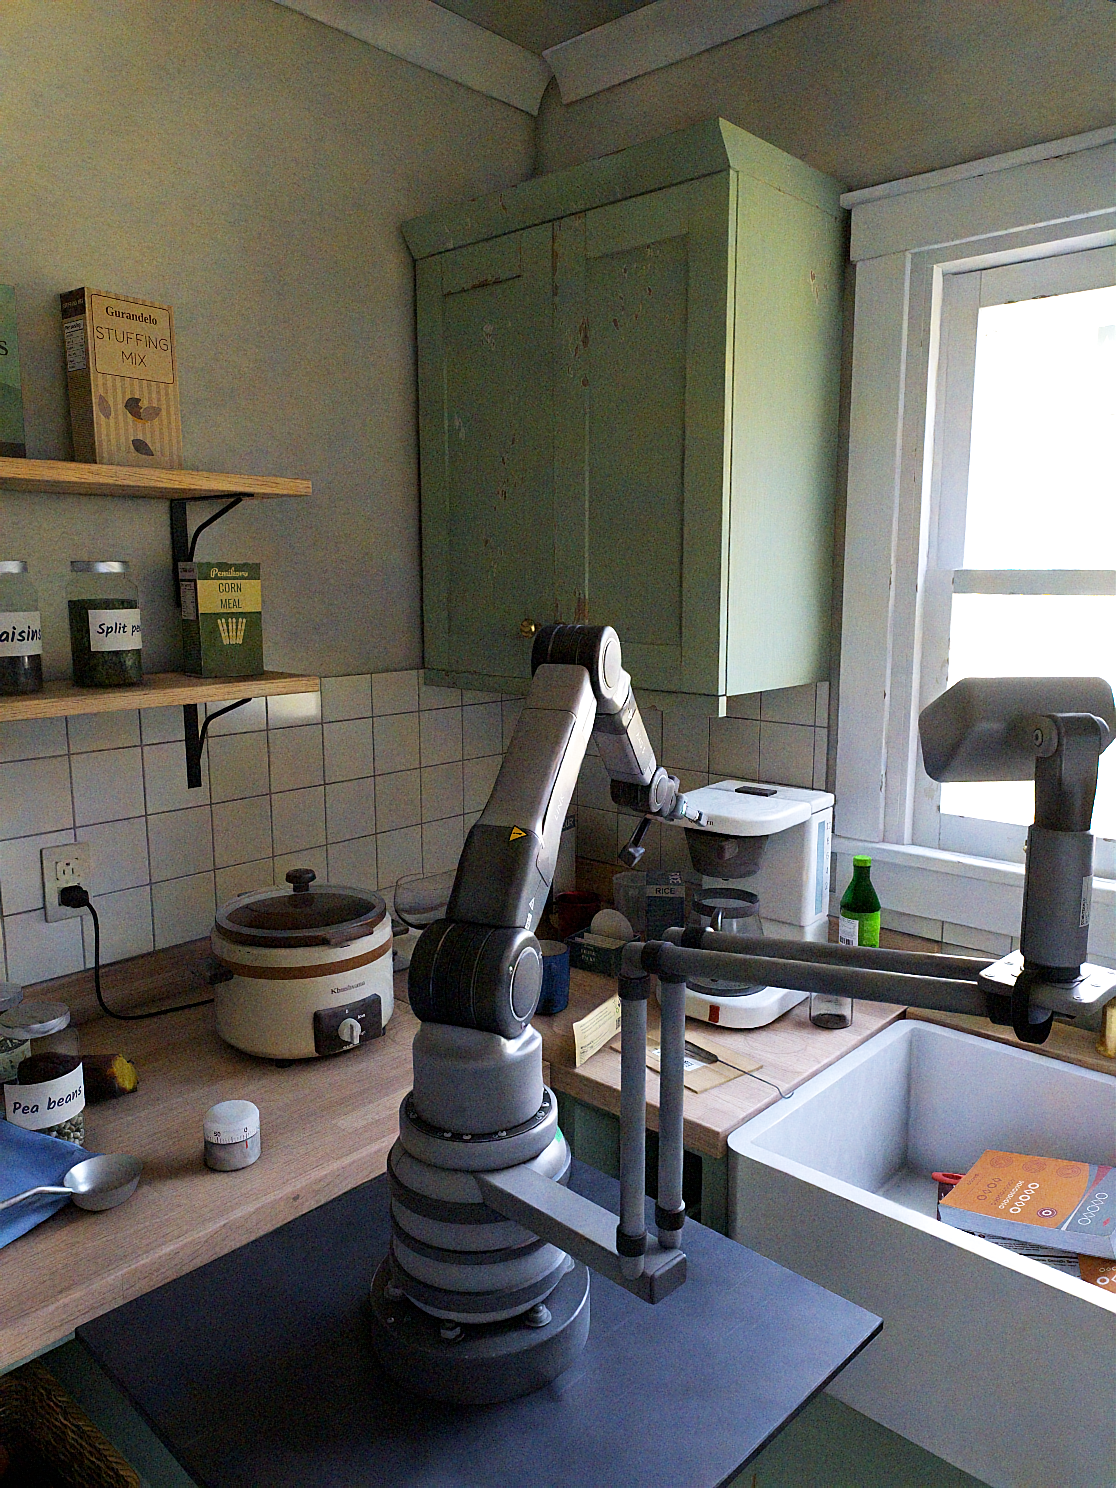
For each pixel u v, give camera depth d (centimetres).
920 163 165.8
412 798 209.9
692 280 156.9
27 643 138.2
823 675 184.8
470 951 93.1
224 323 171.5
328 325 185.5
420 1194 93.1
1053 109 152.6
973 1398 113.3
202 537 172.6
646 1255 81.2
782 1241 127.3
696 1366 96.7
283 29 173.7
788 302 164.7
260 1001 147.3
